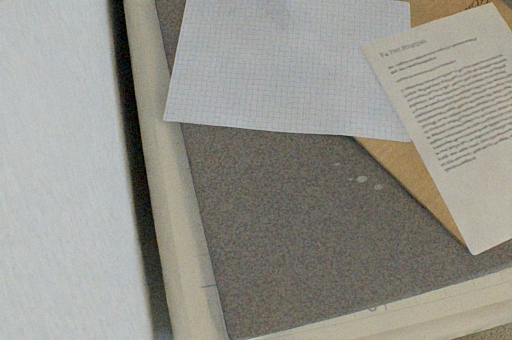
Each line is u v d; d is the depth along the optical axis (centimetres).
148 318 48.8
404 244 49.3
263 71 55.2
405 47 55.8
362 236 49.5
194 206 51.9
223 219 50.2
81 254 30.3
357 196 50.9
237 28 56.8
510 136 52.2
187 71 55.5
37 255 22.8
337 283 48.1
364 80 54.5
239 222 50.1
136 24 59.3
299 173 51.7
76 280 28.1
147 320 48.0
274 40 56.3
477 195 50.3
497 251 48.9
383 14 57.5
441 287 48.2
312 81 54.6
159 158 53.7
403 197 50.8
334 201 50.7
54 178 27.8
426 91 54.0
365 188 51.1
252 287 48.0
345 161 52.1
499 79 54.6
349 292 47.8
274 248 49.2
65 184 29.8
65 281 26.1
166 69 57.1
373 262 48.7
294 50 55.8
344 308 47.3
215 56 56.0
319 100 53.8
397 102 53.6
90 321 29.1
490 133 52.4
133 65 58.1
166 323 60.3
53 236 25.7
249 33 56.6
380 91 54.0
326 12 57.5
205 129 53.3
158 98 56.0
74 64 37.9
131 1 60.5
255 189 51.2
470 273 48.2
